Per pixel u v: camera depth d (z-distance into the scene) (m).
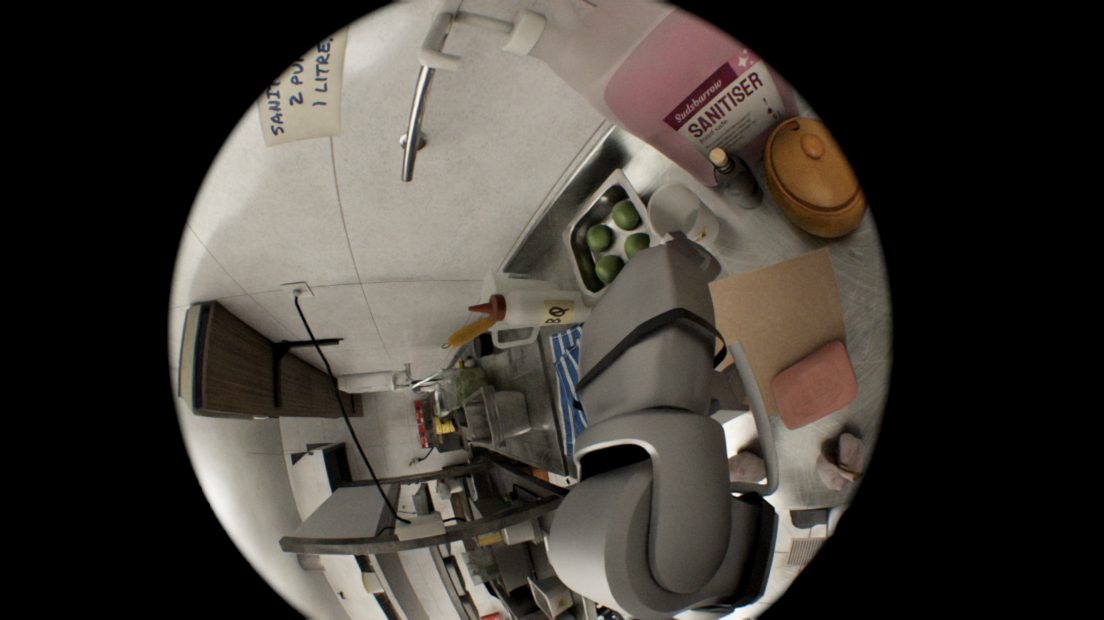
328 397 1.277
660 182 0.287
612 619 0.753
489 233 0.487
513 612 0.780
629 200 0.342
